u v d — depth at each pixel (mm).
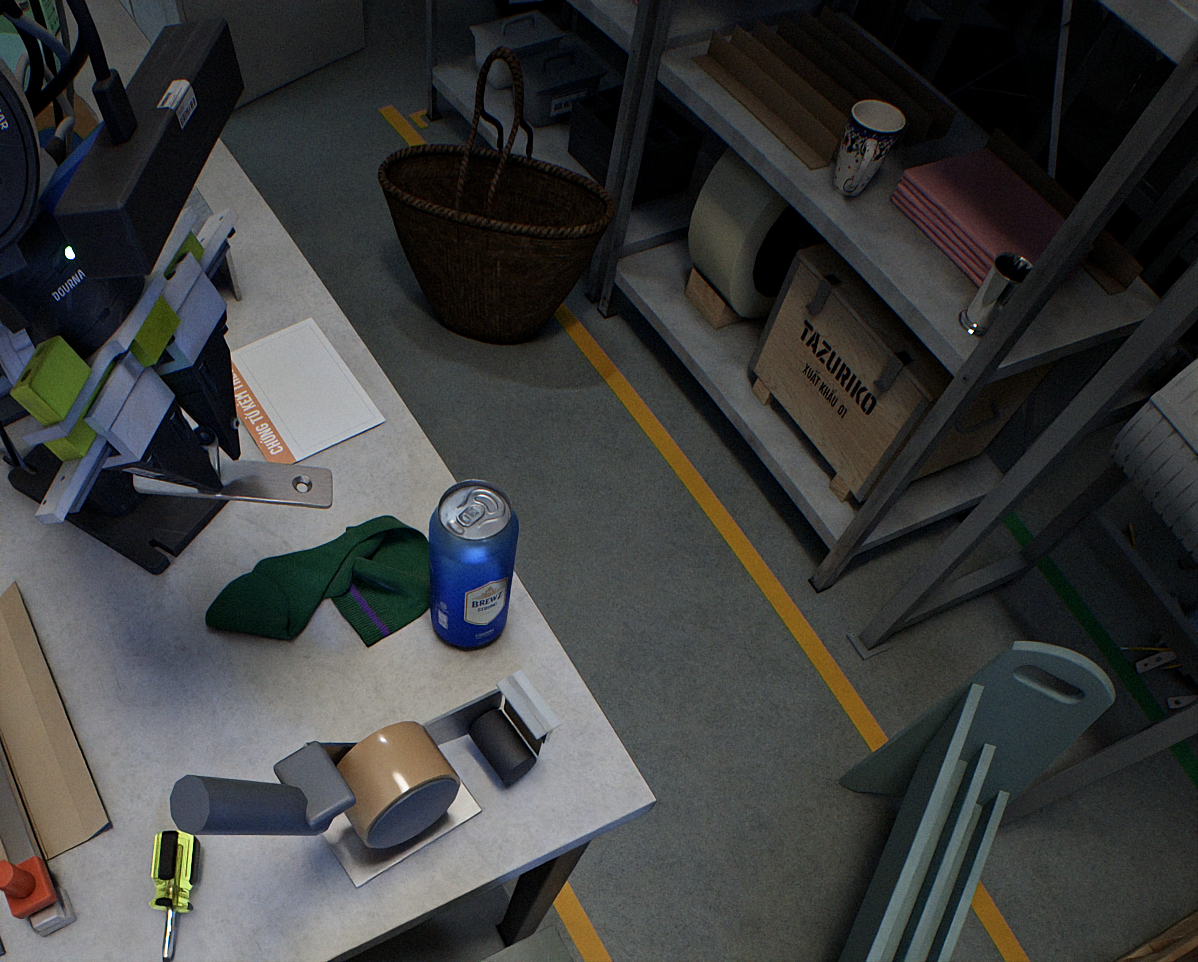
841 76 1062
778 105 1057
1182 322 712
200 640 589
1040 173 996
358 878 542
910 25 1858
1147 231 1472
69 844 557
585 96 1474
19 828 540
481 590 503
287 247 676
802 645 1441
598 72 1528
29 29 208
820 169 1045
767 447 1398
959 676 1419
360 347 645
